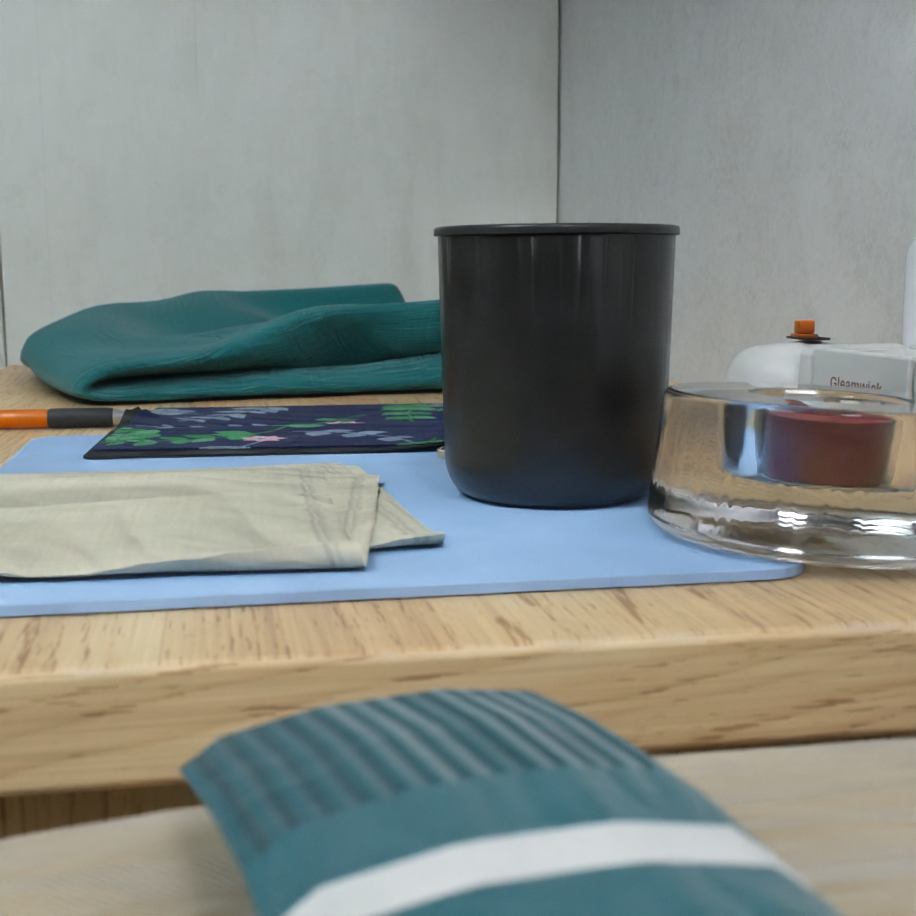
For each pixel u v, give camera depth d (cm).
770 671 29.9
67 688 27.2
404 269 122.8
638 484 43.0
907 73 61.3
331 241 121.2
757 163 78.6
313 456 54.9
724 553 36.1
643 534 38.7
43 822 28.8
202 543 35.6
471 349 42.3
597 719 29.3
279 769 16.9
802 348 50.6
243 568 33.8
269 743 18.0
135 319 97.8
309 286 121.5
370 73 119.5
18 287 117.2
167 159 117.6
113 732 27.5
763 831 19.4
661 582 33.7
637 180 101.1
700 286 88.5
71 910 17.3
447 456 44.6
